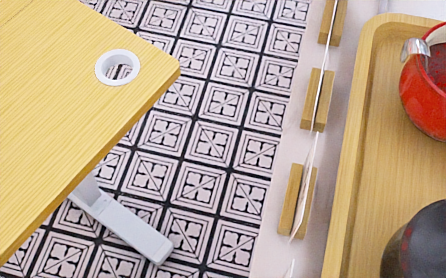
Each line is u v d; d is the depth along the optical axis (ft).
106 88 2.618
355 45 1.987
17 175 2.378
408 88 1.648
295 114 1.833
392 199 1.654
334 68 1.933
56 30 2.814
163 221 4.754
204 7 6.075
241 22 5.953
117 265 4.553
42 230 4.721
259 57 5.696
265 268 1.560
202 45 5.788
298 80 1.907
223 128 5.245
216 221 4.749
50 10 2.887
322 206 1.658
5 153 2.436
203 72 5.600
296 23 5.938
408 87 1.648
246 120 5.290
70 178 2.368
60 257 4.594
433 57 1.723
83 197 4.442
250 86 5.502
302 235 1.568
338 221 1.536
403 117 1.807
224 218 4.766
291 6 6.070
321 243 1.597
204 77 5.567
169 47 5.778
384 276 1.368
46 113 2.546
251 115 5.320
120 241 4.662
